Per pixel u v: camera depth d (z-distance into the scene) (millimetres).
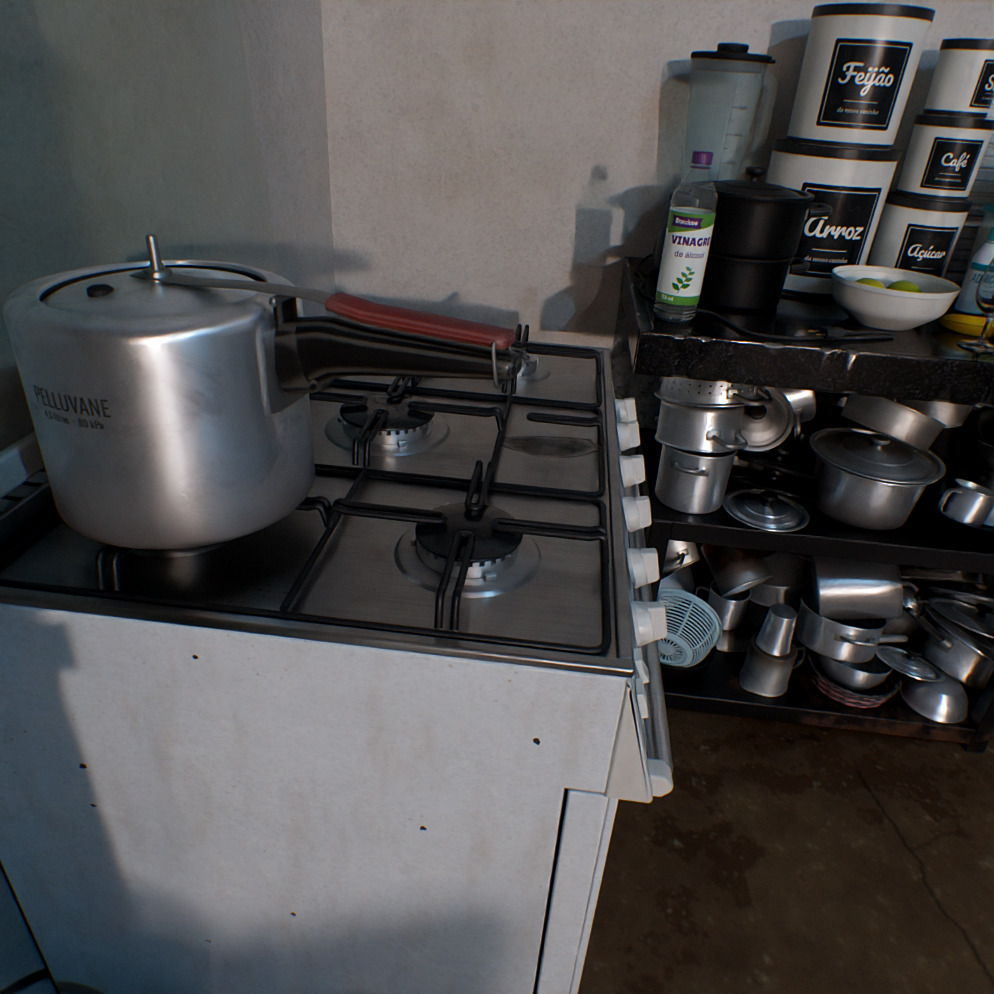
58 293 524
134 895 719
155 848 677
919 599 1718
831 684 1613
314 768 599
